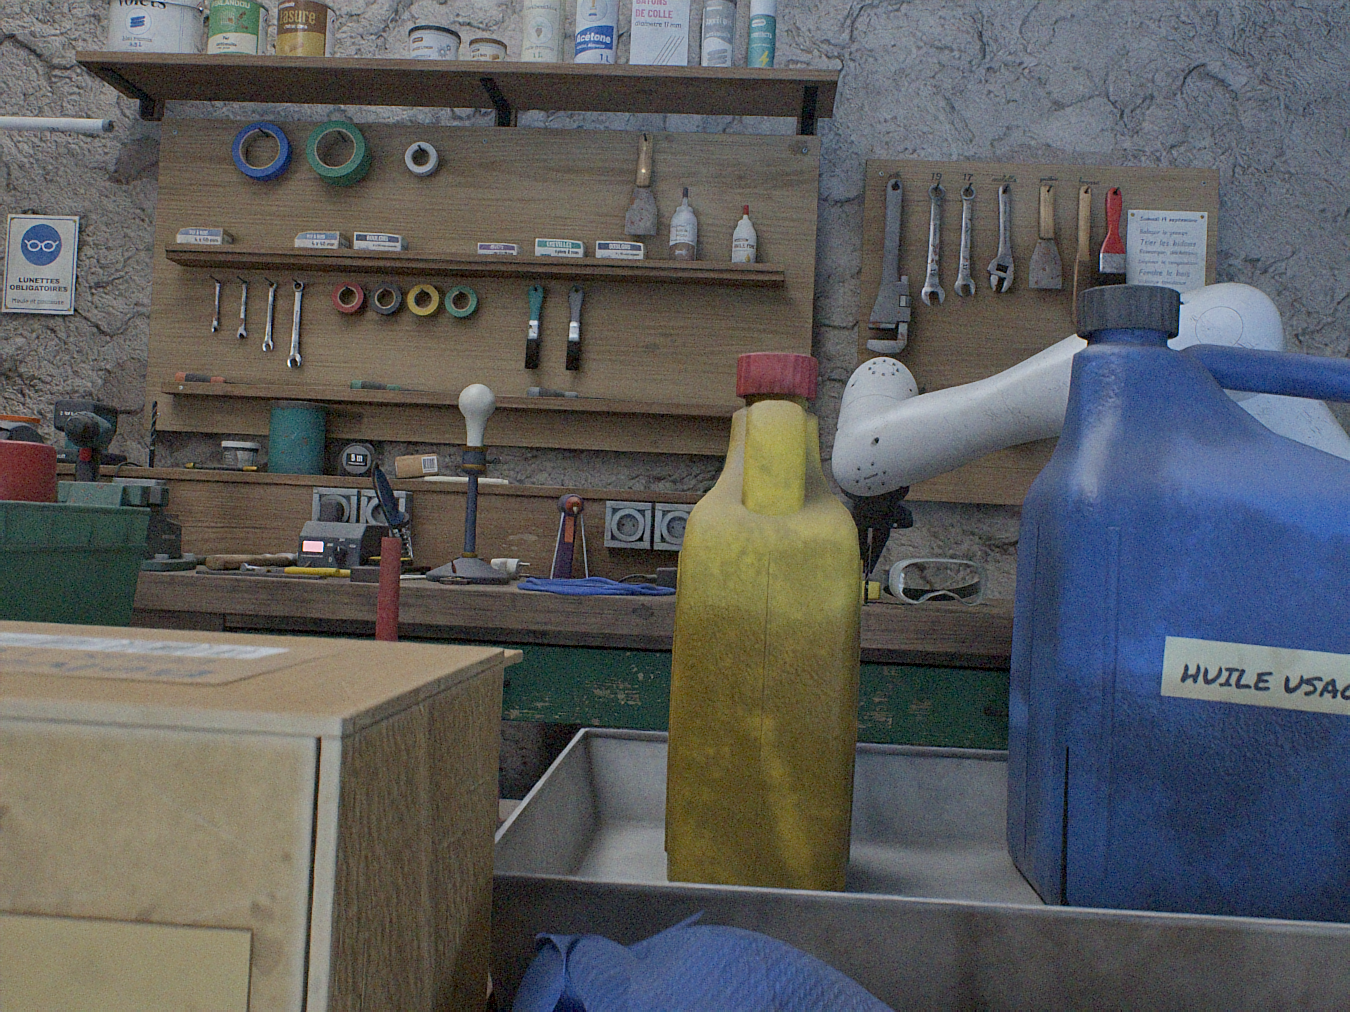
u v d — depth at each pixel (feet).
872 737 5.911
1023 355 7.973
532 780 8.243
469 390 6.529
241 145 8.202
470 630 6.106
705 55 7.793
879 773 2.371
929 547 8.090
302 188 8.280
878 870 2.126
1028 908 1.337
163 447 8.451
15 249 8.489
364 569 6.005
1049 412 4.860
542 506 7.673
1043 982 1.352
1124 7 8.134
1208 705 1.833
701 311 8.094
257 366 8.266
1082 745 1.847
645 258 8.006
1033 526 2.100
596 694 5.997
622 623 5.881
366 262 8.001
